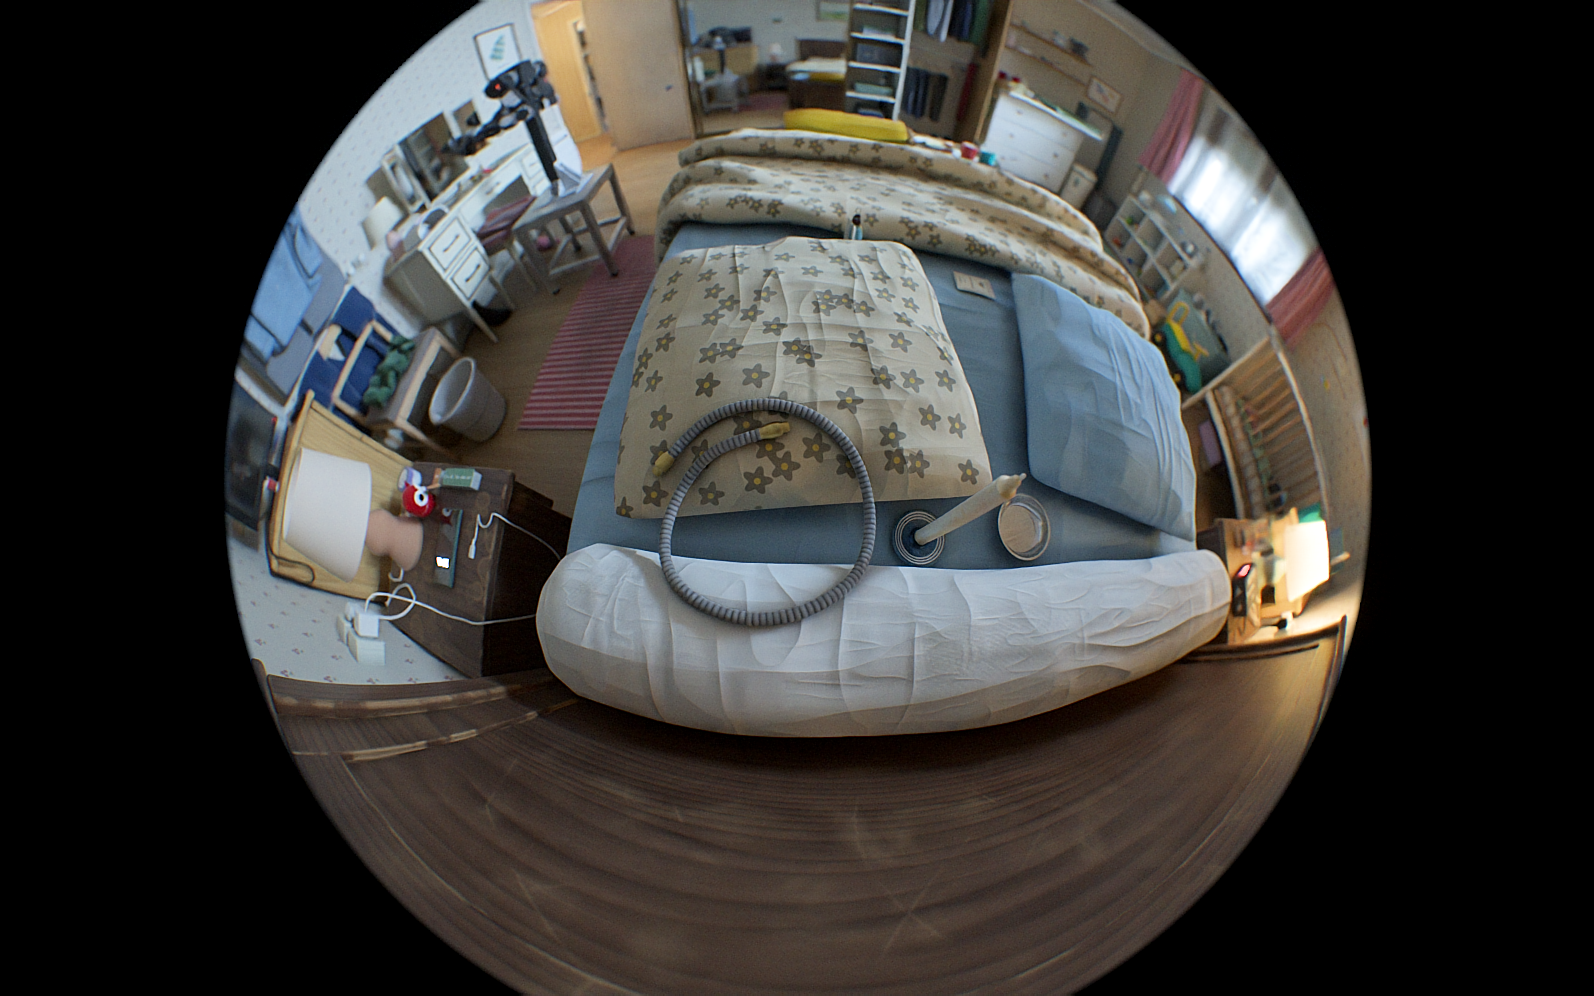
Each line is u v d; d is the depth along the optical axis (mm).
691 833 178
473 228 1057
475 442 1106
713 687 307
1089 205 1829
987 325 647
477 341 1309
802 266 504
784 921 92
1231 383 820
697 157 808
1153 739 197
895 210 673
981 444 469
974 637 322
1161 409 441
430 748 125
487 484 469
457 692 228
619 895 87
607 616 321
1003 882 98
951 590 361
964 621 333
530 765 195
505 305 1388
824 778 304
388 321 689
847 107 1903
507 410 1151
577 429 1112
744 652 317
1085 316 514
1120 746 224
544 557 593
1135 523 507
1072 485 458
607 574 353
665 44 1082
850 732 322
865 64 1262
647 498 432
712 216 703
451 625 385
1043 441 468
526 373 1209
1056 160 1581
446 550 418
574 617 318
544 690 384
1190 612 307
